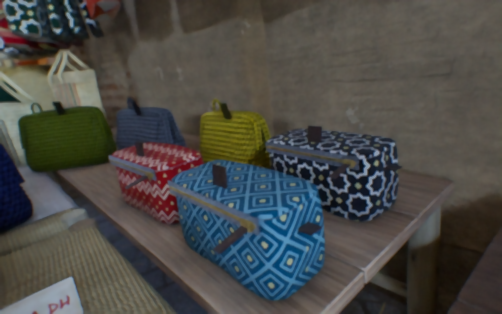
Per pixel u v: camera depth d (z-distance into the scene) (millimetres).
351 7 745
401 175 627
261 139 697
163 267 462
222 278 403
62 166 1005
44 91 2416
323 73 855
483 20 582
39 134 989
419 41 660
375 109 775
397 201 531
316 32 840
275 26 940
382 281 704
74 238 566
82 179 889
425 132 707
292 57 921
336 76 826
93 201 720
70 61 2478
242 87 1016
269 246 325
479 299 363
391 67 715
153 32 1353
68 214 671
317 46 845
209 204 379
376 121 785
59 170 1015
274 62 983
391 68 715
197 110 1272
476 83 613
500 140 611
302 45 882
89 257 500
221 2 975
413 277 627
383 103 755
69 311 372
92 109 987
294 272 343
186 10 1118
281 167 579
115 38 1862
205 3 1033
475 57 602
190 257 456
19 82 2335
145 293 400
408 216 483
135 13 1425
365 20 728
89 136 984
